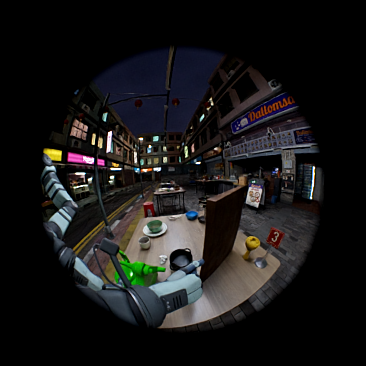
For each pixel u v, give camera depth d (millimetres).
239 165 5972
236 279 174
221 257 239
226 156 5349
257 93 1511
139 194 5535
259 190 1835
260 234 1075
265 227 1195
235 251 316
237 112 3332
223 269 238
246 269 199
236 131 3745
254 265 199
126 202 3734
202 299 130
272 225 1155
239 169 6026
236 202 221
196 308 100
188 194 4816
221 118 4845
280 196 2089
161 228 592
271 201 2257
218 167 6027
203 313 78
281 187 2018
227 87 2883
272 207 1897
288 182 1682
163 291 59
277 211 1577
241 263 238
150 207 2057
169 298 51
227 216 186
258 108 1868
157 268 207
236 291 125
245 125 3025
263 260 193
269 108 1379
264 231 1102
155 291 57
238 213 257
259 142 2658
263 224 1309
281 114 1075
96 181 1047
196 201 3508
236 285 149
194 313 82
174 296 55
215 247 176
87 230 1211
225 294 129
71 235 791
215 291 151
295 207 1328
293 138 1035
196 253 357
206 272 185
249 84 1567
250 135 3111
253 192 2039
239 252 302
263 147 2527
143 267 163
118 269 59
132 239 450
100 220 1818
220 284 175
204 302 118
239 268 217
